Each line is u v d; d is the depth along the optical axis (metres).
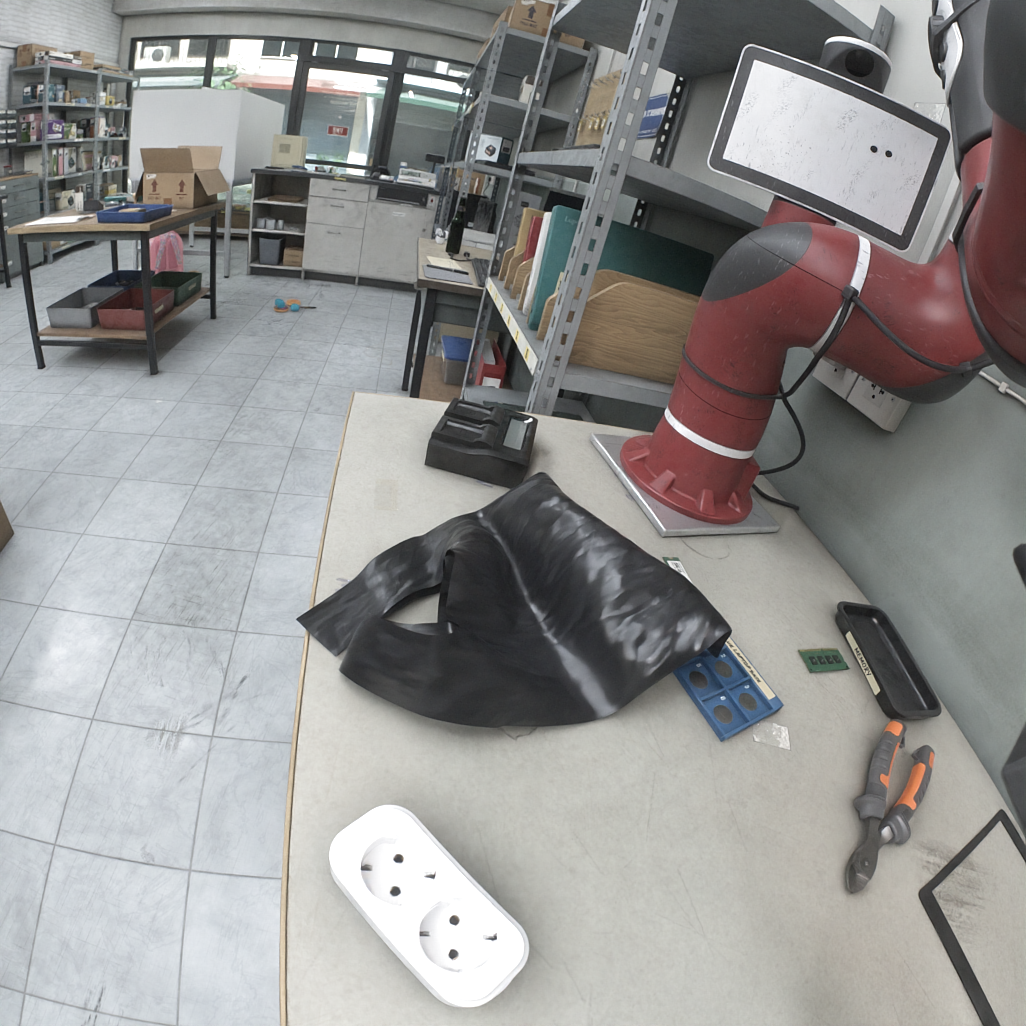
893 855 0.288
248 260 3.579
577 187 1.851
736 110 0.424
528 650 0.401
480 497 0.562
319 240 3.595
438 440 0.570
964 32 0.133
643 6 0.465
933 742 0.394
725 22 0.619
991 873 0.267
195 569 1.266
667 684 0.405
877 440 0.599
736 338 0.500
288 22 3.747
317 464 1.800
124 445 1.598
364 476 0.542
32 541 1.136
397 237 3.704
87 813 0.688
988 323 0.145
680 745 0.357
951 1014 0.171
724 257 0.471
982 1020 0.160
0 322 2.179
